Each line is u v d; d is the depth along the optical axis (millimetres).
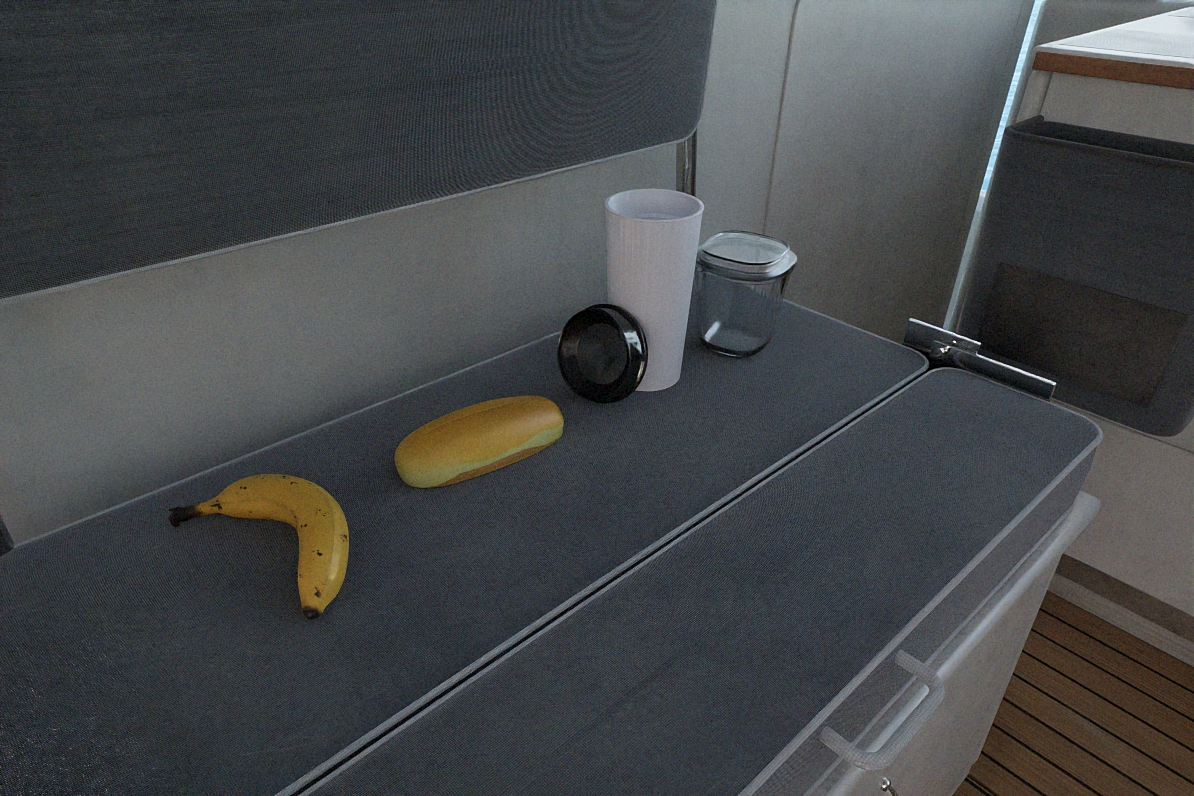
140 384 714
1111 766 1141
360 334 847
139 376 711
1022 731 1182
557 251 993
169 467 763
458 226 878
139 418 725
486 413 683
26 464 678
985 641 759
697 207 742
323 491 605
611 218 720
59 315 651
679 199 764
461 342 945
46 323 647
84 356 675
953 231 1795
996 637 790
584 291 1055
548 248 981
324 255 784
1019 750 1156
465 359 960
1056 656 1300
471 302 932
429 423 679
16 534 695
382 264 831
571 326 771
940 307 1921
